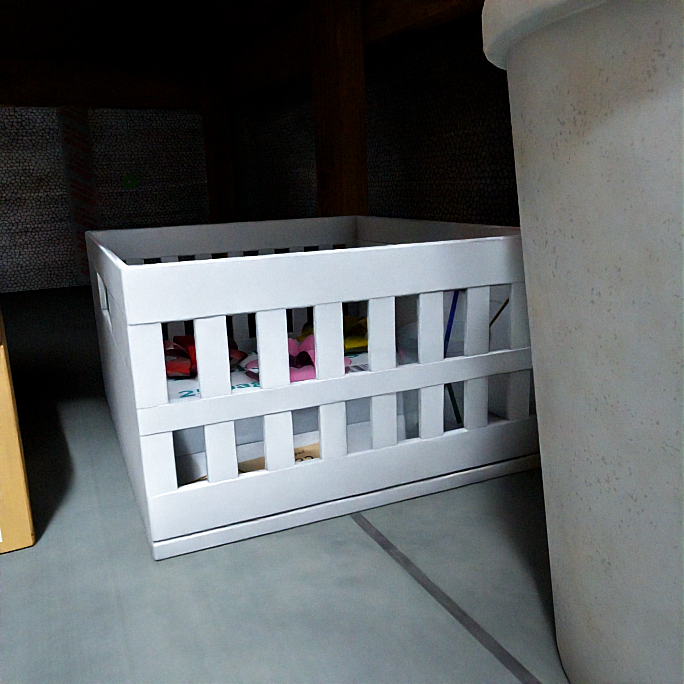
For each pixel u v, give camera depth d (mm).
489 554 378
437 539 396
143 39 1187
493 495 448
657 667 217
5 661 306
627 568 217
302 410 593
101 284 562
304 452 490
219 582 361
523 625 318
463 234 573
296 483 408
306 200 1210
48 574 374
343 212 885
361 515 428
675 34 159
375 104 939
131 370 356
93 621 332
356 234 775
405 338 695
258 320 378
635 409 198
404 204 903
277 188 1335
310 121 1147
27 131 1405
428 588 349
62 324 1078
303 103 1164
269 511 404
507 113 693
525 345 459
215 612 336
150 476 371
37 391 719
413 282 412
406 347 695
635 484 205
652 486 200
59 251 1478
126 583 363
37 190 1435
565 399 230
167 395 366
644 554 209
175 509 380
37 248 1458
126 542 405
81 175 1464
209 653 306
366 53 913
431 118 818
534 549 382
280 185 1318
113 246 671
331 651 305
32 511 449
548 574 357
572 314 215
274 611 335
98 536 413
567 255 211
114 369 493
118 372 456
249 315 1096
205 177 1583
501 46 232
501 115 702
